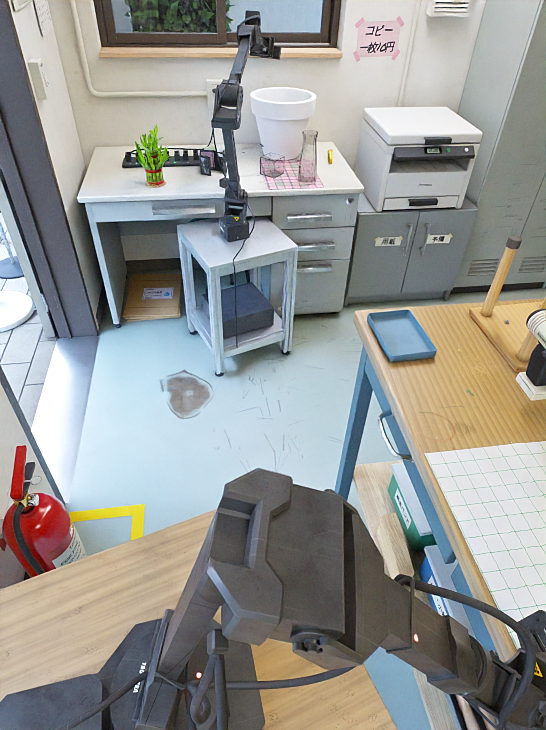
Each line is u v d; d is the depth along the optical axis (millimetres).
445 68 2410
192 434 2001
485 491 839
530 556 754
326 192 2108
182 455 1921
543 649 549
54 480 1656
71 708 543
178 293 2697
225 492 312
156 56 2179
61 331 2399
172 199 2033
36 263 2143
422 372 1060
